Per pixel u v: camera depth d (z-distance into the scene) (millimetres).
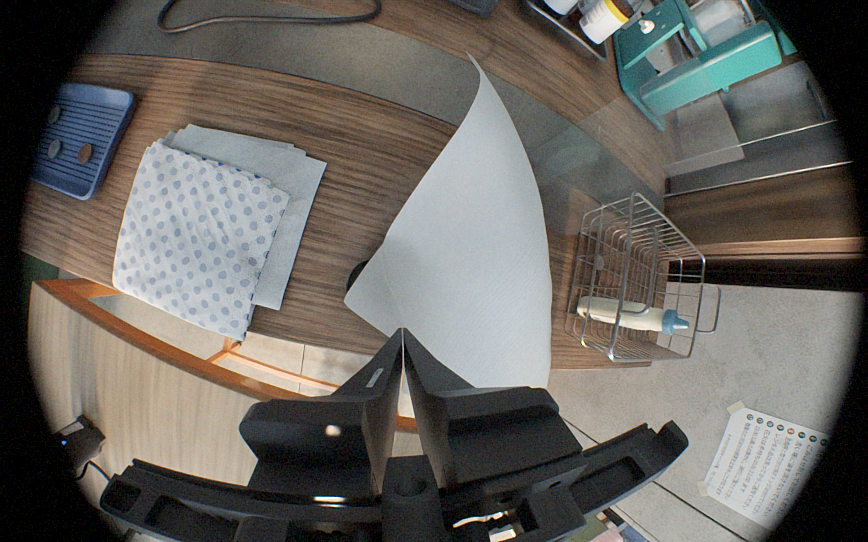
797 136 149
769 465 154
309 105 184
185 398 185
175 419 177
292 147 178
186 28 123
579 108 303
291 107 178
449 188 140
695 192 329
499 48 255
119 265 112
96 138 100
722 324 322
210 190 145
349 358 1036
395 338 104
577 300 294
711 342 335
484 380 208
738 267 356
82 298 150
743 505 158
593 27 254
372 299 187
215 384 201
